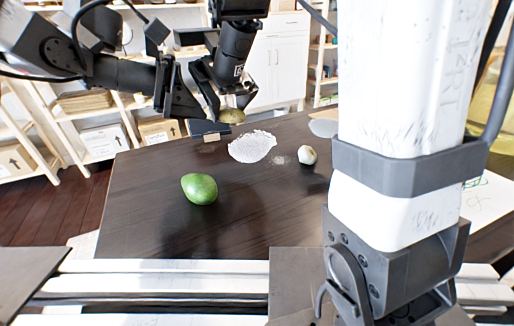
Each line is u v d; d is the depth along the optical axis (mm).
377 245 124
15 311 249
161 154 589
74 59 299
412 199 113
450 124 106
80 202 1721
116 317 243
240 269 281
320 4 2169
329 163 529
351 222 140
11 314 246
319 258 283
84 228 1511
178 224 395
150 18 369
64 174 2030
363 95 118
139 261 295
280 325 217
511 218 383
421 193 111
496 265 842
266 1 303
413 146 105
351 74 122
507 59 101
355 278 138
